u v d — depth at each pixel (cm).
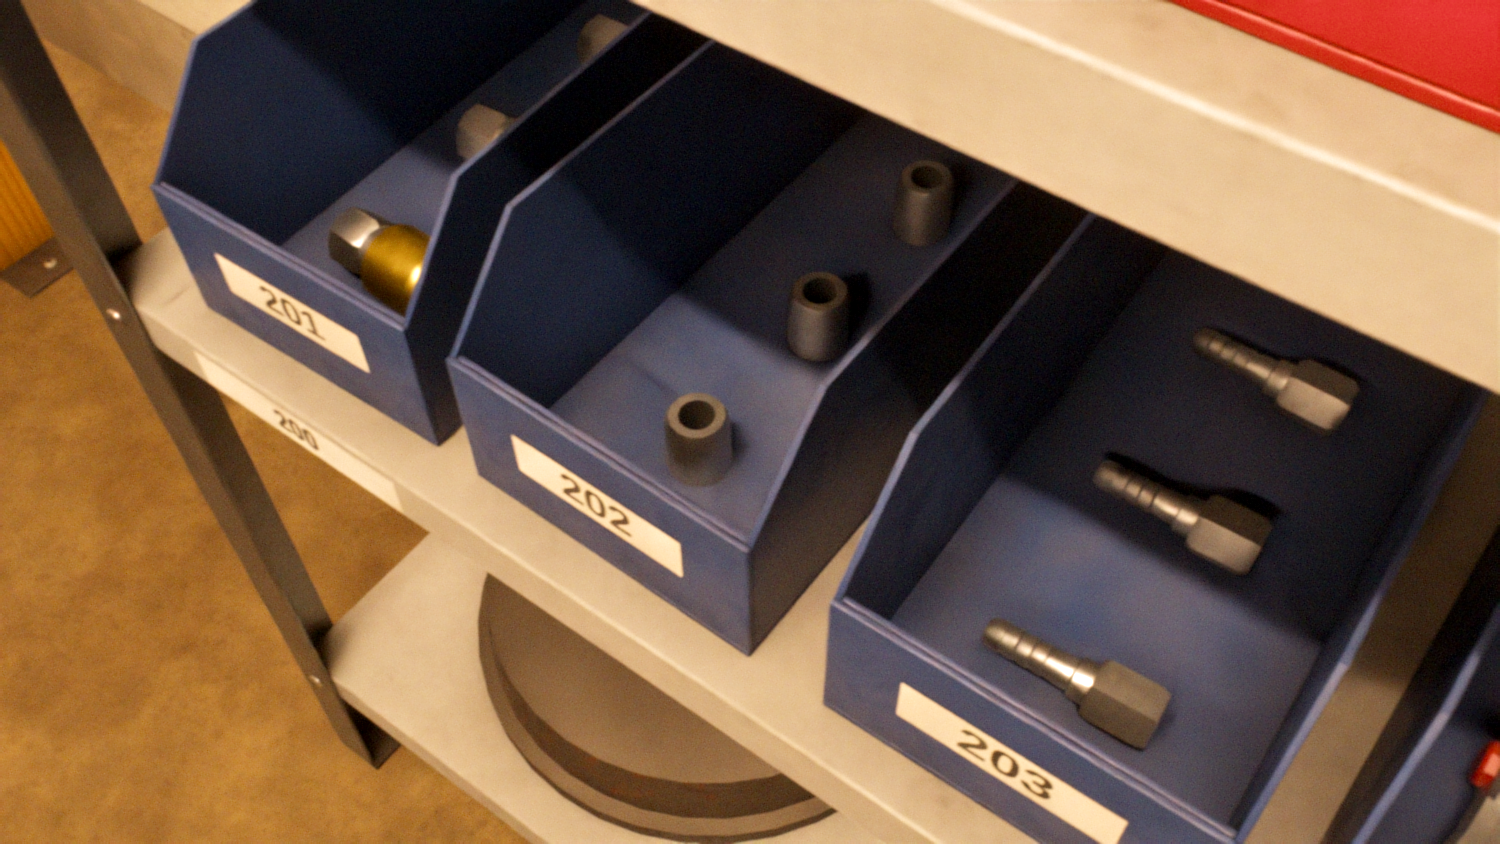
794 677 54.3
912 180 67.5
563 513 56.9
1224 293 65.8
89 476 124.7
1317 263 23.5
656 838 89.6
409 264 62.3
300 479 124.3
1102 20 24.2
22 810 106.0
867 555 47.6
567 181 54.5
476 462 59.3
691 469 58.4
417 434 61.5
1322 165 22.2
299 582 93.7
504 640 90.7
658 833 88.9
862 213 69.3
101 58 156.2
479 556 60.2
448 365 54.3
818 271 66.9
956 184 70.5
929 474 49.4
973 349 59.2
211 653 113.8
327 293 56.8
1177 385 62.4
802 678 54.3
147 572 118.6
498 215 56.9
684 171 61.4
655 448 60.6
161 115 154.4
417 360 56.9
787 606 55.5
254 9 60.4
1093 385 62.5
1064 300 54.1
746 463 60.1
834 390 47.8
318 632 98.5
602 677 88.4
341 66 66.2
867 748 52.5
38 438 127.4
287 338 62.9
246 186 64.7
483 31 73.7
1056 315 54.2
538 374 59.8
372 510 122.2
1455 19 21.5
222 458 81.6
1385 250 22.5
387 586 101.2
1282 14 23.2
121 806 106.1
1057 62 24.0
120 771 107.8
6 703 111.4
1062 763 45.0
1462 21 21.4
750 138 64.9
